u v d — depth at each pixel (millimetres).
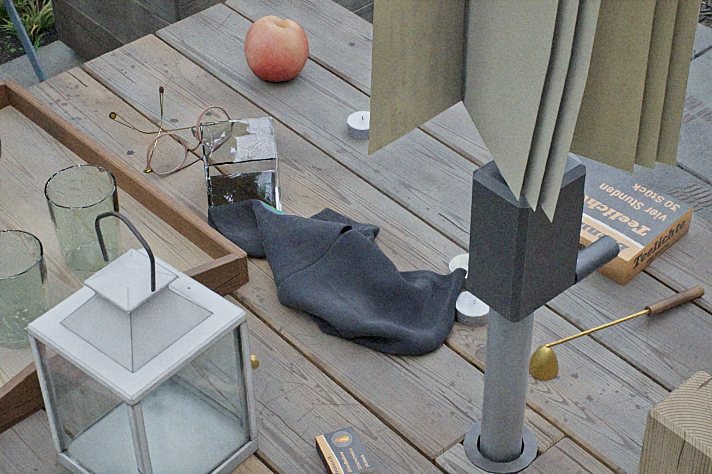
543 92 866
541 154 884
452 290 1392
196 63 1761
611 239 1206
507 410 1206
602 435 1273
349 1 2899
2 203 1530
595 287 1425
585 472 1240
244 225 1494
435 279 1428
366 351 1359
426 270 1439
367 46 1775
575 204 1075
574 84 837
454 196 1541
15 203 1530
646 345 1360
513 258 1065
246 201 1500
